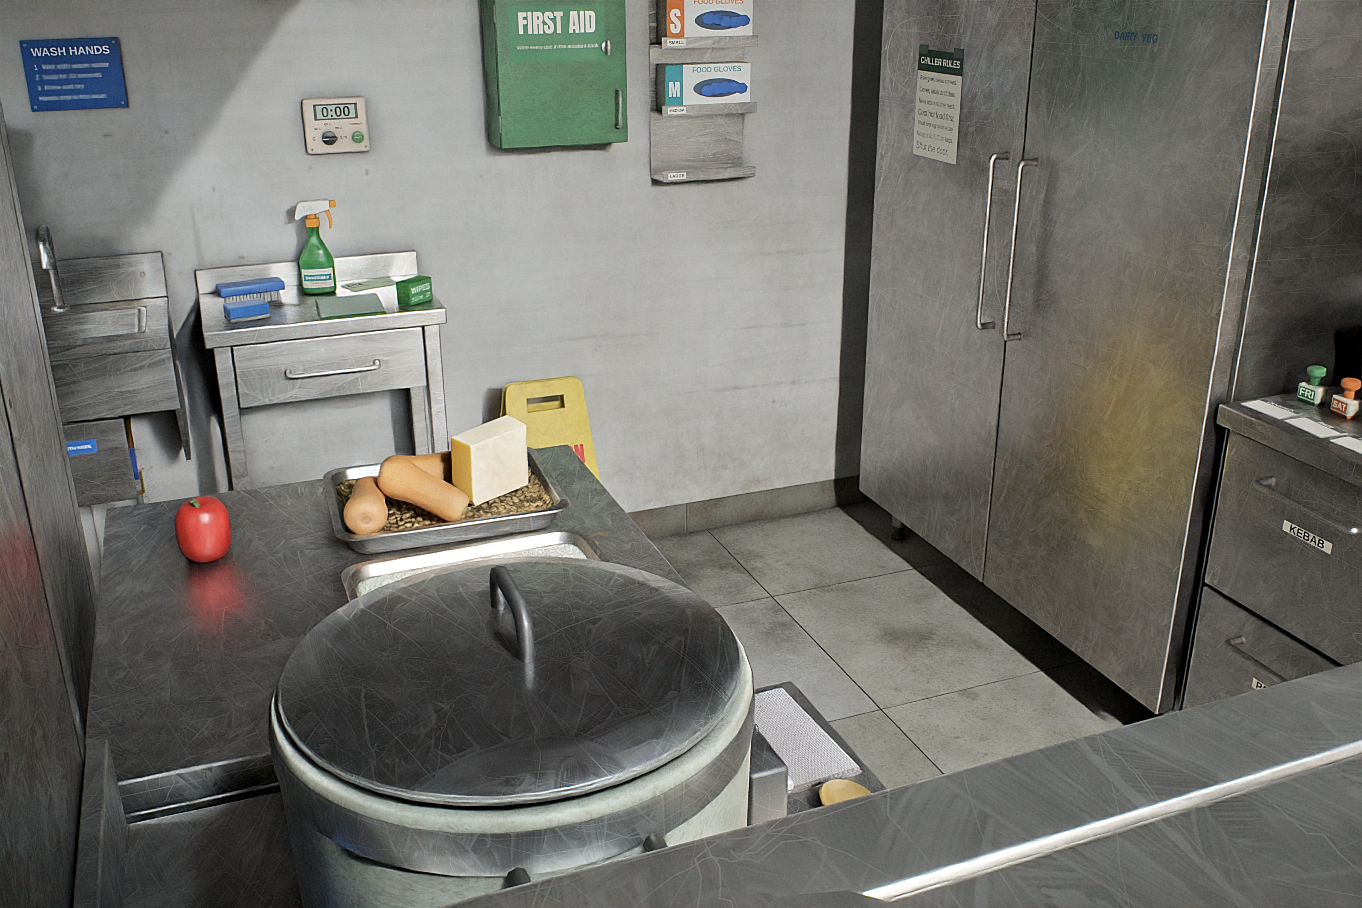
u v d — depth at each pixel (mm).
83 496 2751
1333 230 2337
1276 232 2285
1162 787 268
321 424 3287
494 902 236
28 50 2740
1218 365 2344
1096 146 2555
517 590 980
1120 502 2641
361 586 1565
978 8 2861
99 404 2699
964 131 2982
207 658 1450
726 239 3536
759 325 3670
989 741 2798
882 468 3592
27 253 1673
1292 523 2249
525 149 3237
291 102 2987
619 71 3115
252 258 3078
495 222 3274
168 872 1150
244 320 2804
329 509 1751
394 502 1835
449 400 3396
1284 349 2395
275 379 2835
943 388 3230
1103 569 2724
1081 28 2546
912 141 3203
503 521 1736
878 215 3415
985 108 2891
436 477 1730
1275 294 2337
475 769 862
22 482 1047
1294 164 2245
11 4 2702
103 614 1546
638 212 3411
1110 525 2682
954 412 3197
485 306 3342
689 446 3723
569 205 3332
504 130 3061
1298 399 2379
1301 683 306
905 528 3848
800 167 3544
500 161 3223
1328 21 2161
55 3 2733
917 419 3373
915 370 3348
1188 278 2368
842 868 244
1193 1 2254
